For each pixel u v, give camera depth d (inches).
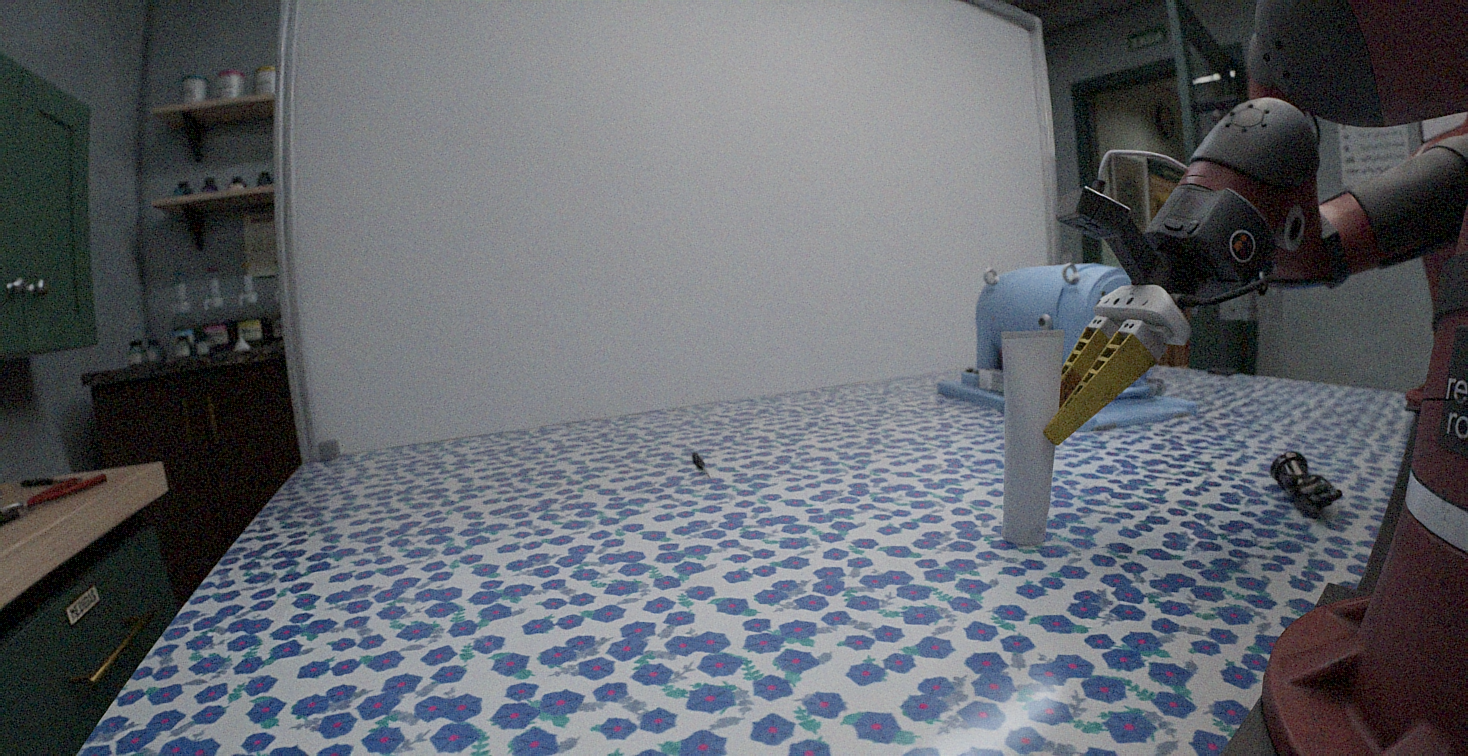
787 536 19.42
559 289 39.32
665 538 19.79
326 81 30.10
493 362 37.89
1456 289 4.14
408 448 34.99
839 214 49.11
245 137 59.95
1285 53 8.62
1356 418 26.92
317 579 16.38
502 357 38.13
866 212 50.42
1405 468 14.21
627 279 41.46
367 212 32.78
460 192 35.34
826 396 46.09
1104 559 15.35
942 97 53.28
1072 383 17.19
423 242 34.72
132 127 50.99
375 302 33.82
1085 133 112.25
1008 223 59.68
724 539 19.48
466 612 14.78
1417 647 4.22
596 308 40.70
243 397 46.75
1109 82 103.70
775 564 17.36
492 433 38.45
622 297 41.47
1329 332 73.86
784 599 15.19
